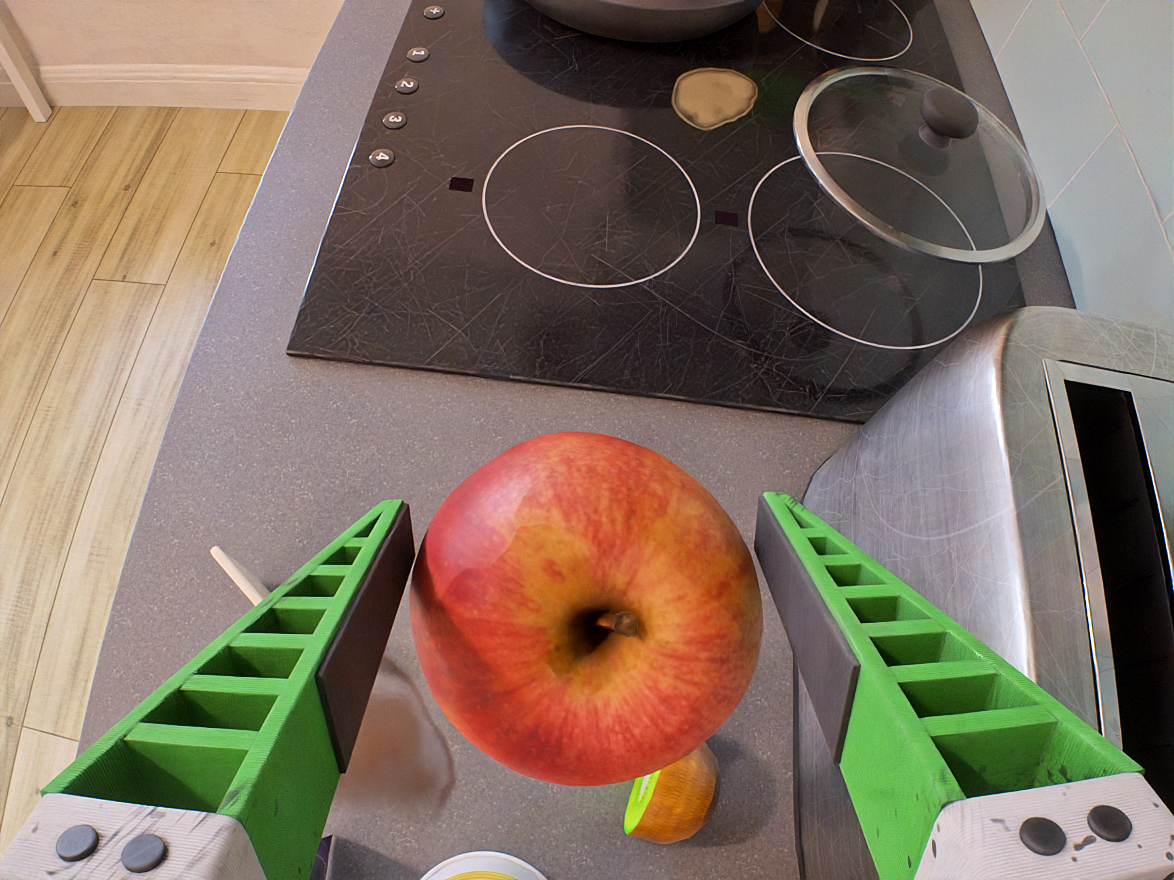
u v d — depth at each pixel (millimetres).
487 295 457
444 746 350
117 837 61
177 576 371
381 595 117
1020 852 58
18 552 1224
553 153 515
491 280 462
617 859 335
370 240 468
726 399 442
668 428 437
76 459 1314
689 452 431
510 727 119
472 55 555
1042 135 563
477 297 456
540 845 335
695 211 504
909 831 72
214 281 1514
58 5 1442
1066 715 75
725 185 517
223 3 1471
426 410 427
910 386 309
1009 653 209
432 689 129
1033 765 77
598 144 523
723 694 122
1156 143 427
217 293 447
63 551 1237
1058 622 207
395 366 433
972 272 508
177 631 359
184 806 78
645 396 441
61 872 56
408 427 421
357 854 325
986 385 247
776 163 533
